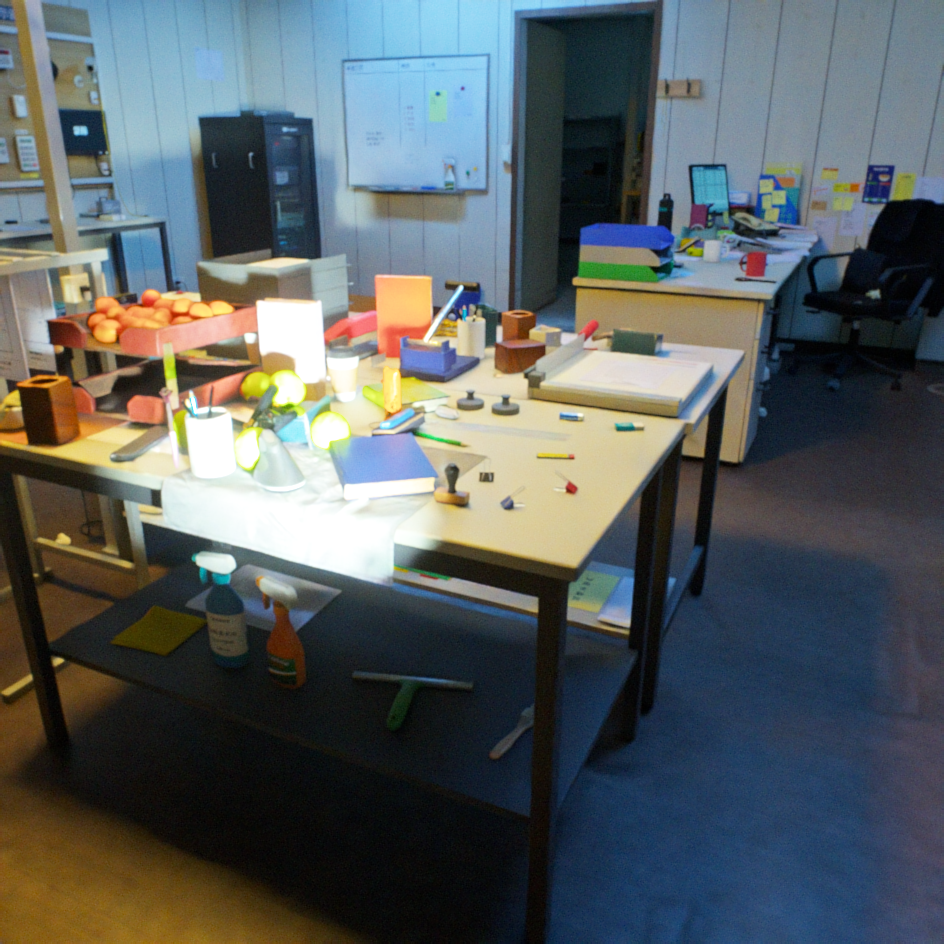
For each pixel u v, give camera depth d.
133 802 1.707
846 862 1.567
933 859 1.574
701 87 5.193
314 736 1.539
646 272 3.357
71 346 1.598
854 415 4.166
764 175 5.125
